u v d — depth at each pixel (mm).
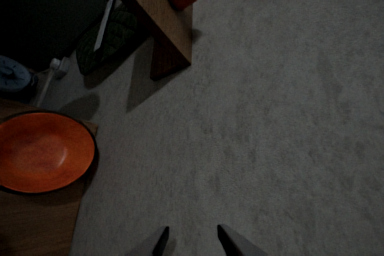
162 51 310
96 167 353
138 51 402
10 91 813
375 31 146
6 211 252
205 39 273
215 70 240
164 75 301
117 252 245
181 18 266
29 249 267
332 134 142
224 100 216
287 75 179
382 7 148
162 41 226
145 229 227
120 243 247
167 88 293
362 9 157
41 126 284
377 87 134
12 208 258
